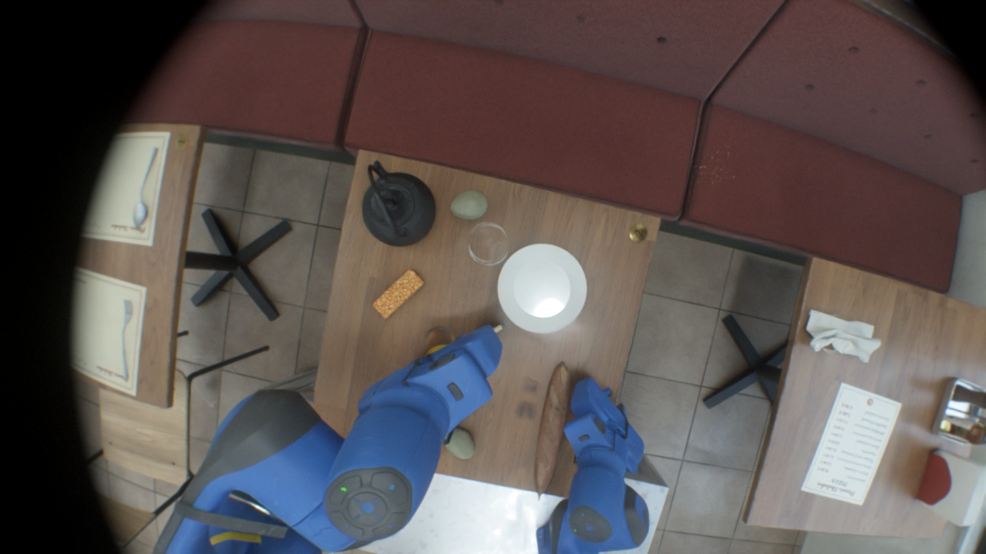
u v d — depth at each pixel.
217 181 1.577
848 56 0.878
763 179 1.257
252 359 1.661
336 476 0.319
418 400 0.420
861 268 1.318
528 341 0.969
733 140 1.240
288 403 0.369
